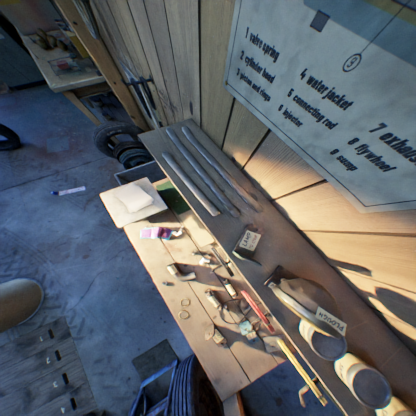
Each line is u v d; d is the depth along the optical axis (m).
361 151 0.159
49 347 1.254
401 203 0.157
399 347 0.296
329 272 0.341
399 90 0.114
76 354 1.242
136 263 1.494
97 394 1.162
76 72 1.221
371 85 0.124
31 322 1.309
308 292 0.232
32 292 1.318
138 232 0.785
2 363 1.213
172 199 0.850
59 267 1.466
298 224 0.353
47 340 1.270
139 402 1.089
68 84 1.169
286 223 0.379
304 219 0.321
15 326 1.297
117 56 0.846
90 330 1.299
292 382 1.212
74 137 2.022
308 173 0.239
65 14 0.756
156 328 1.315
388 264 0.218
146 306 1.370
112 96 2.009
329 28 0.124
